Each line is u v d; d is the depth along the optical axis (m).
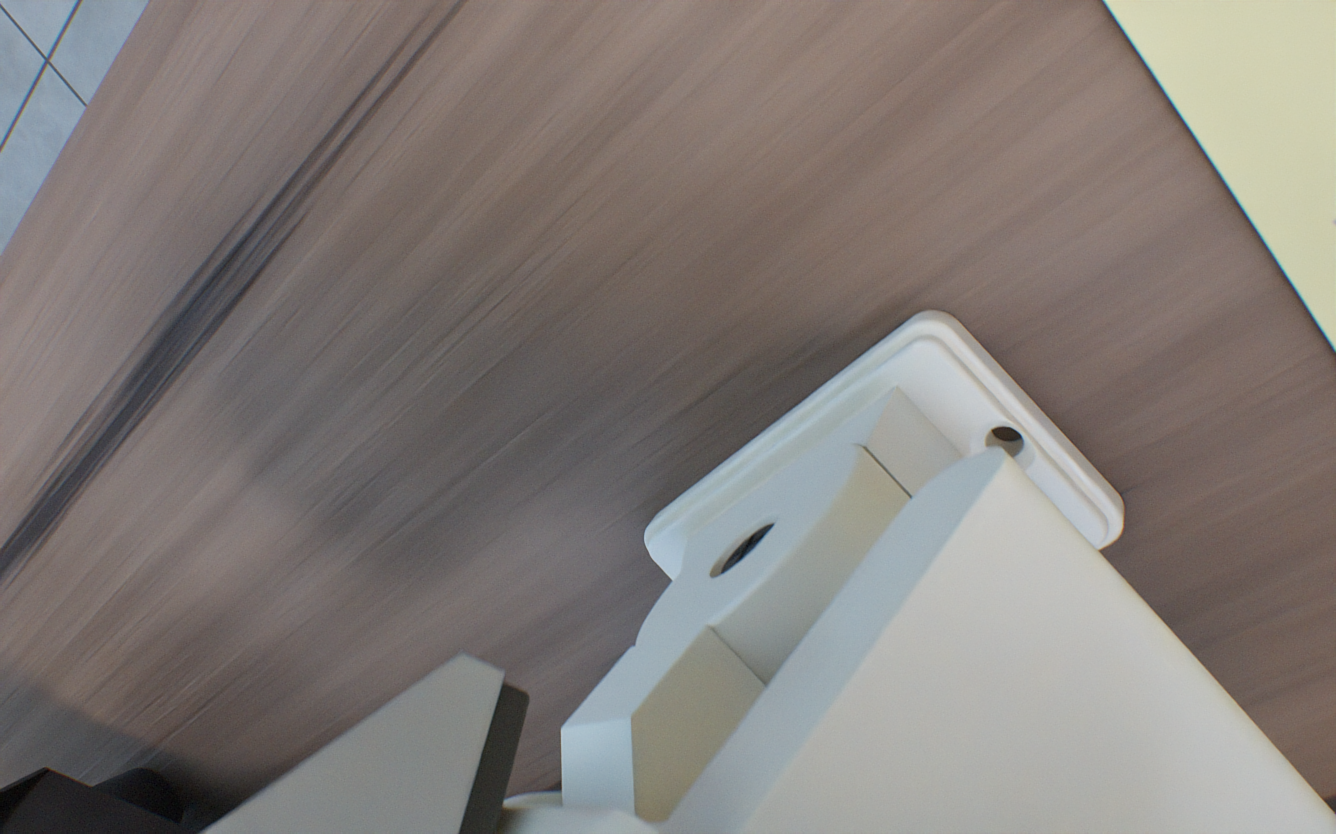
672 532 0.127
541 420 0.134
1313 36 0.087
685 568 0.105
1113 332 0.104
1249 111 0.091
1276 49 0.088
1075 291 0.104
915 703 0.051
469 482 0.143
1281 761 0.060
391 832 0.051
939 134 0.102
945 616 0.053
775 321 0.117
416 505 0.148
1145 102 0.095
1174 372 0.103
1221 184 0.095
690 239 0.116
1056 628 0.056
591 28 0.111
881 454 0.098
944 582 0.054
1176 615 0.113
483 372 0.134
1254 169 0.092
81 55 1.141
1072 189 0.100
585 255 0.122
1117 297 0.102
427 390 0.139
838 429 0.112
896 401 0.106
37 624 0.196
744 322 0.118
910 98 0.102
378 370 0.141
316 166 0.131
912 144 0.104
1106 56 0.094
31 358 0.166
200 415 0.157
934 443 0.106
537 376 0.132
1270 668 0.111
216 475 0.161
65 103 1.177
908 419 0.106
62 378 0.165
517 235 0.124
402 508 0.149
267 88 0.129
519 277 0.127
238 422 0.155
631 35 0.110
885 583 0.057
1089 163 0.099
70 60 1.149
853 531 0.084
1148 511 0.110
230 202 0.139
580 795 0.086
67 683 0.200
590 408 0.130
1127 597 0.059
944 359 0.106
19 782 0.182
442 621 0.155
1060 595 0.057
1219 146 0.093
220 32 0.129
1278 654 0.110
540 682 0.153
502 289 0.128
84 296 0.156
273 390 0.149
